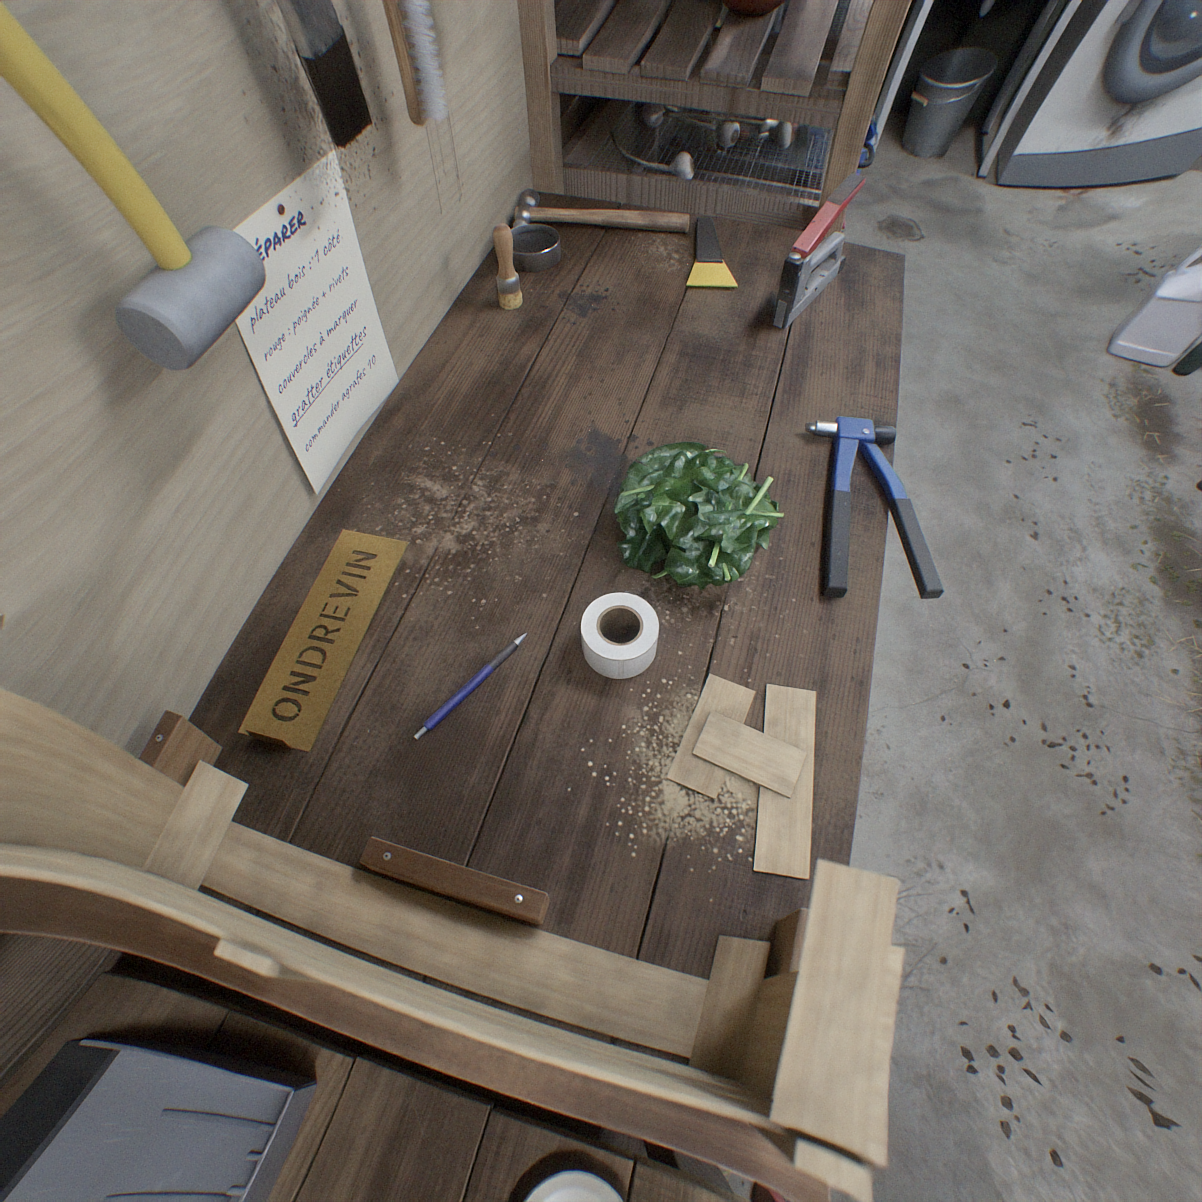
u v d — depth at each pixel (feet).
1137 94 8.457
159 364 1.498
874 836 4.695
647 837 1.883
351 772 1.976
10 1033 1.915
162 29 1.540
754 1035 1.486
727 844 1.875
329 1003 1.203
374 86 2.133
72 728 1.404
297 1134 1.772
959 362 7.272
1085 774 4.884
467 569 2.344
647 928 1.765
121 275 1.479
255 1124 1.773
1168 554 5.945
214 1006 1.919
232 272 1.494
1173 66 8.372
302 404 2.241
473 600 2.276
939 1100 3.856
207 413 1.841
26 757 1.329
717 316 3.050
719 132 4.326
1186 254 8.296
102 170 1.279
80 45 1.422
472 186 2.967
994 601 5.685
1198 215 8.649
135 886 1.040
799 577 2.329
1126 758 4.949
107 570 1.626
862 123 3.034
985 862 4.580
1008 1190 3.721
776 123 4.422
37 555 1.442
